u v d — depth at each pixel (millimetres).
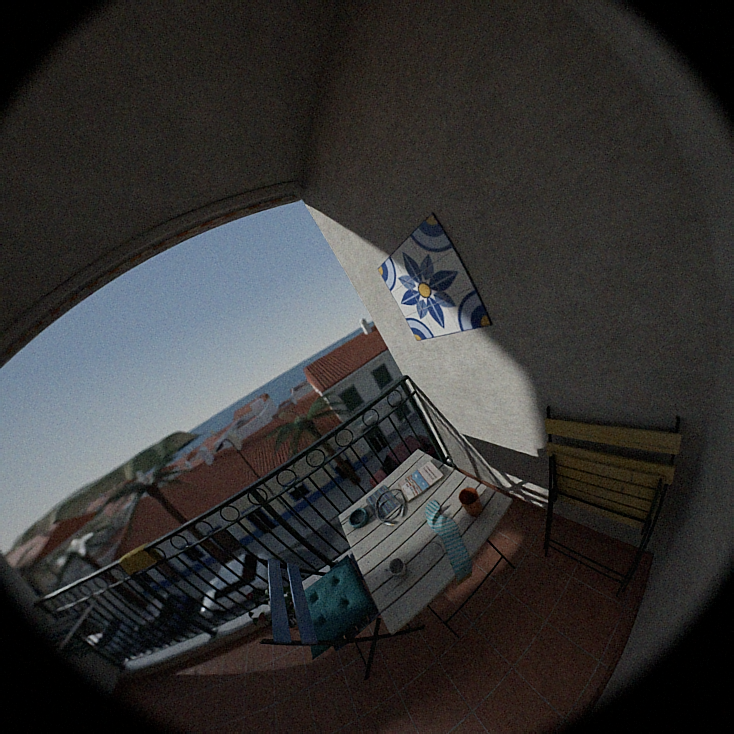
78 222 369
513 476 835
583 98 124
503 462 867
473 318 660
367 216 833
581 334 366
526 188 318
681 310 148
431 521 578
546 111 186
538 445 625
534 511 761
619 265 232
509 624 349
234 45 242
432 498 684
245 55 289
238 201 910
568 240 304
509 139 277
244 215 956
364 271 1111
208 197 802
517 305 500
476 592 553
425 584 376
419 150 462
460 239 548
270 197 1001
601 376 347
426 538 528
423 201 571
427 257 691
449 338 827
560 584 374
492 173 358
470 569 379
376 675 326
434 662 325
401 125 441
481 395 814
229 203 888
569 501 465
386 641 476
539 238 358
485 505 530
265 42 274
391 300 1047
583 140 172
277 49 313
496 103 241
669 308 169
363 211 833
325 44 350
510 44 133
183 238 804
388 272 931
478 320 645
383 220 770
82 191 304
